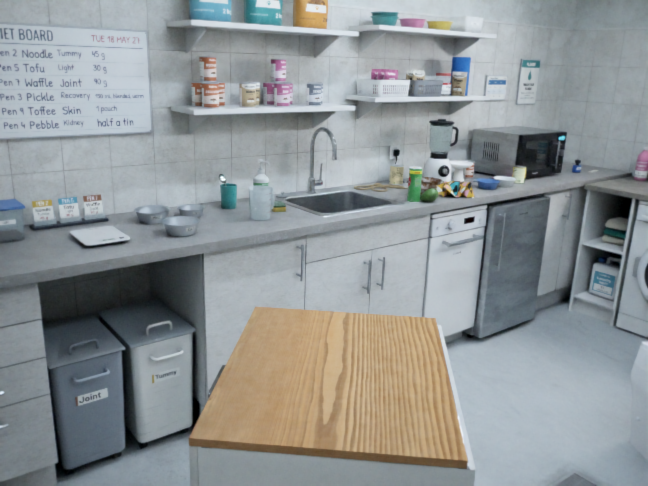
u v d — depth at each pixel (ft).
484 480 7.990
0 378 6.652
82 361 7.388
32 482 7.399
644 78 13.595
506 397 10.022
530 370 10.945
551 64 14.574
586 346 11.967
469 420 9.337
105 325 8.539
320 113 10.450
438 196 10.814
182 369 8.309
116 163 8.775
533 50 14.018
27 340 6.728
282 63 9.597
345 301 9.603
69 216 8.271
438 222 10.427
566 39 14.693
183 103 9.169
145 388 8.034
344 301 9.590
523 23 13.566
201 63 8.874
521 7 13.388
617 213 13.866
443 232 10.575
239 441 4.372
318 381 5.231
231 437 4.415
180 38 8.893
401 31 10.496
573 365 11.180
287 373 5.347
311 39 10.272
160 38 8.715
